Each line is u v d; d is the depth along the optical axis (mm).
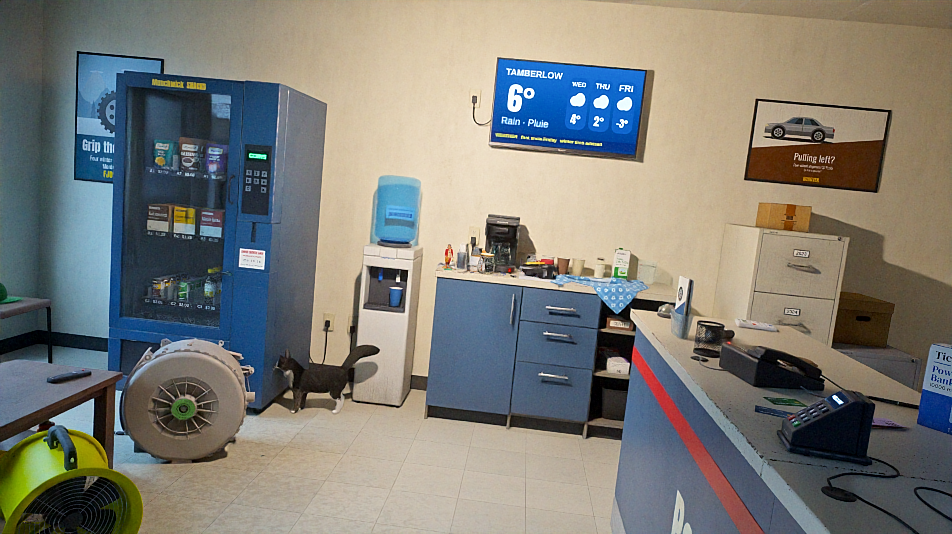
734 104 4048
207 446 3023
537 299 3728
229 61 4275
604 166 4155
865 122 3984
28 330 4516
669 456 1976
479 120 4187
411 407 4062
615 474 3365
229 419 3034
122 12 4296
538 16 4084
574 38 4082
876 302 3719
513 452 3519
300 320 4132
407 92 4204
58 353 4437
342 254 4360
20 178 4300
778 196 4089
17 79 4187
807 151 4031
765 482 1175
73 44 4348
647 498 2203
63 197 4475
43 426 2661
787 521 1137
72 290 4547
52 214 4495
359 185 4298
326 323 4377
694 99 4064
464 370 3811
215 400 3002
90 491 2115
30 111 4323
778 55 3995
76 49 4350
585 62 4093
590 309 3710
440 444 3529
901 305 4103
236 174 3487
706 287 4189
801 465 1180
